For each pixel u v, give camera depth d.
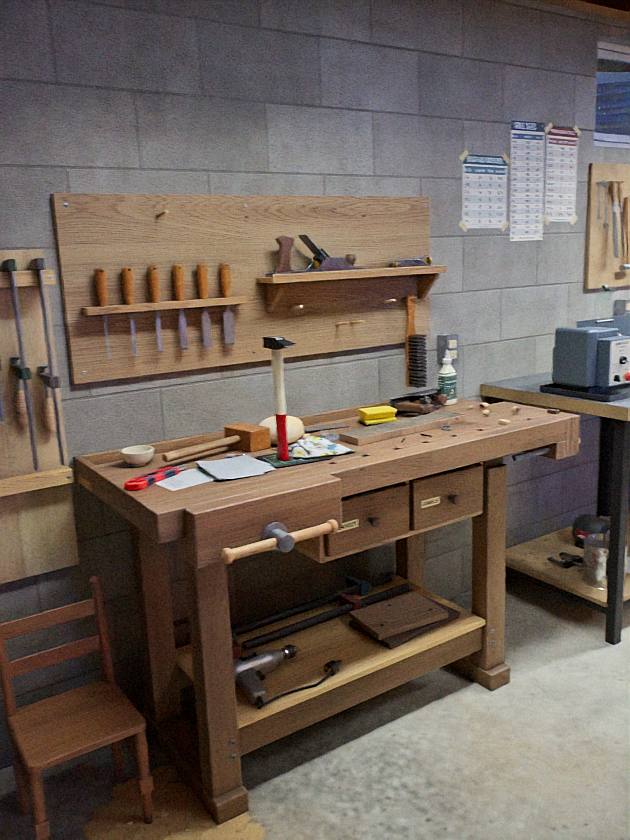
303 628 2.300
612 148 3.128
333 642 2.238
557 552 3.047
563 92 2.913
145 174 2.055
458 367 2.832
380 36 2.407
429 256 2.643
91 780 2.034
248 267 2.255
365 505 1.986
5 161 1.856
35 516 2.016
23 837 1.841
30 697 2.108
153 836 1.825
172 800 1.945
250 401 2.353
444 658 2.280
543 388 2.677
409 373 2.627
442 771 2.012
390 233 2.532
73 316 1.990
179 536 1.602
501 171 2.795
